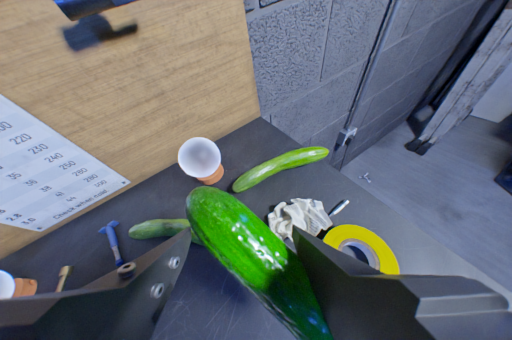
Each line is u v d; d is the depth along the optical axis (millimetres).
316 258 87
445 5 665
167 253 84
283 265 95
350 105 751
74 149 270
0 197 256
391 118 1237
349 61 553
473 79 967
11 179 250
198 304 215
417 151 1277
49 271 282
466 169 1149
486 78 928
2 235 292
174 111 322
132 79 257
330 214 251
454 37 936
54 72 211
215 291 221
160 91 288
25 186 265
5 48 182
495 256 846
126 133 300
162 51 256
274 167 303
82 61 218
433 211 1025
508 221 926
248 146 387
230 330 194
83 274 268
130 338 62
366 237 211
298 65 446
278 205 261
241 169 346
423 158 1261
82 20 198
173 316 212
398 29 593
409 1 531
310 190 287
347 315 67
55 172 275
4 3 166
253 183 295
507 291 174
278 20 344
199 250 258
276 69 416
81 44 209
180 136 362
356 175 1274
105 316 52
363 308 59
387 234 225
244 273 93
